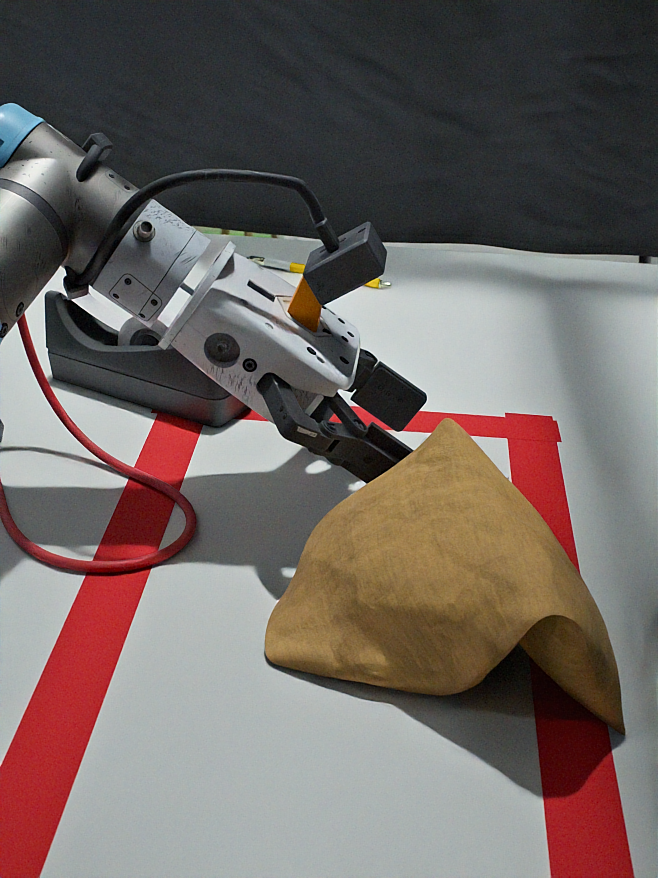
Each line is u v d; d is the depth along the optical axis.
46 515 0.736
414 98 1.178
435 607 0.575
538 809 0.535
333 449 0.679
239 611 0.657
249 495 0.769
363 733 0.574
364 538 0.621
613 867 0.507
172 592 0.670
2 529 0.720
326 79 1.169
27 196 0.654
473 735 0.577
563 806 0.538
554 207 1.215
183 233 0.697
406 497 0.624
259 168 1.220
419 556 0.592
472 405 0.904
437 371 0.957
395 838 0.516
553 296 1.124
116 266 0.685
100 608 0.653
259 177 0.671
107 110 1.212
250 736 0.569
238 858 0.502
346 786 0.542
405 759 0.560
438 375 0.951
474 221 1.240
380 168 1.207
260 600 0.667
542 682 0.615
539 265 1.201
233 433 0.845
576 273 1.185
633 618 0.669
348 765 0.555
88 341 0.884
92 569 0.680
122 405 0.876
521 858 0.510
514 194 1.219
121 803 0.527
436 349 0.997
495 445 0.848
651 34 1.143
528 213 1.223
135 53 1.186
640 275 1.189
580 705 0.600
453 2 1.141
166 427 0.848
